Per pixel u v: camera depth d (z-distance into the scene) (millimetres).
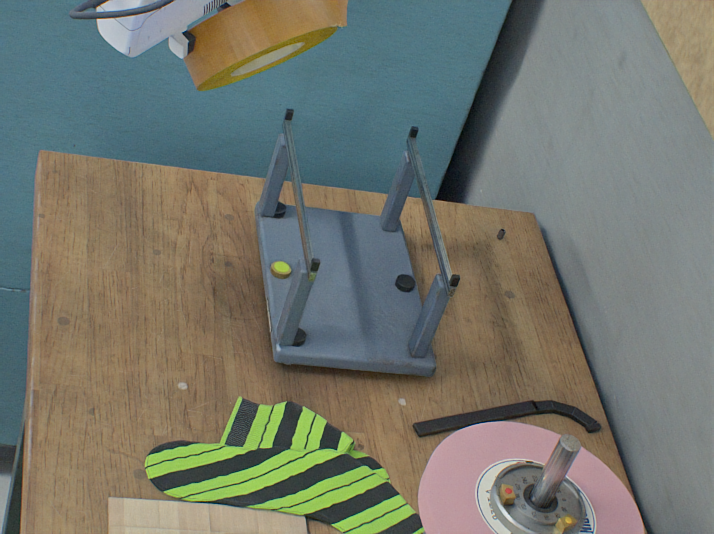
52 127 1904
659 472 1473
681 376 1451
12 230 2009
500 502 1241
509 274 1696
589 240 1691
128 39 1123
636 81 1619
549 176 1823
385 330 1518
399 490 1396
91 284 1498
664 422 1474
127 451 1343
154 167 1671
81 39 1822
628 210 1603
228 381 1445
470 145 2112
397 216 1632
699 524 1387
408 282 1575
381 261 1603
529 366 1582
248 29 1191
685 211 1480
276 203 1597
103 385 1397
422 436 1457
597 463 1326
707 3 1442
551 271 1722
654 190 1550
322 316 1509
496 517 1243
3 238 2016
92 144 1930
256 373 1464
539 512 1244
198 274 1553
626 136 1628
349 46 1882
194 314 1505
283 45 1216
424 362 1497
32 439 1324
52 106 1882
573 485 1279
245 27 1192
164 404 1399
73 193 1599
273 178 1572
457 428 1476
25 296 2092
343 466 1389
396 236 1643
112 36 1135
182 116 1920
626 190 1613
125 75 1866
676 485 1437
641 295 1552
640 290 1555
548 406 1532
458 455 1287
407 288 1570
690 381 1433
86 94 1877
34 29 1803
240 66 1229
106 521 1277
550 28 1873
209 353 1468
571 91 1787
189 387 1425
